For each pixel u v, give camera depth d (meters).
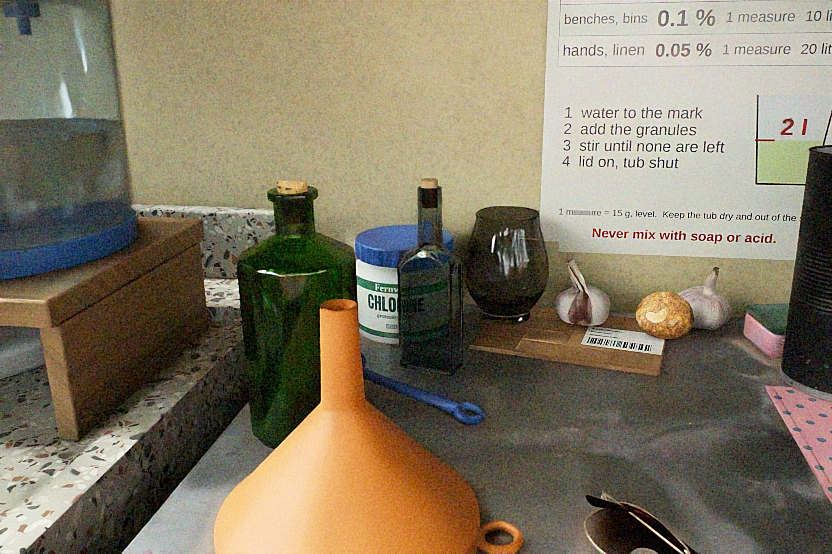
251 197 0.865
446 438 0.569
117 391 0.624
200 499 0.499
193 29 0.816
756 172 0.753
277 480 0.428
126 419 0.564
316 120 0.823
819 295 0.601
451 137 0.802
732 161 0.754
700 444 0.556
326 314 0.414
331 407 0.429
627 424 0.585
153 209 0.870
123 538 0.522
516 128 0.786
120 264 0.619
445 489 0.448
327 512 0.407
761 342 0.712
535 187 0.802
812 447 0.545
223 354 0.675
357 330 0.423
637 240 0.796
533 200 0.807
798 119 0.731
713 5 0.713
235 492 0.472
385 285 0.721
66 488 0.479
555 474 0.521
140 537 0.462
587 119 0.767
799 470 0.521
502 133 0.791
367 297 0.737
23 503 0.501
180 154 0.865
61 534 0.454
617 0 0.727
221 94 0.833
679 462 0.533
